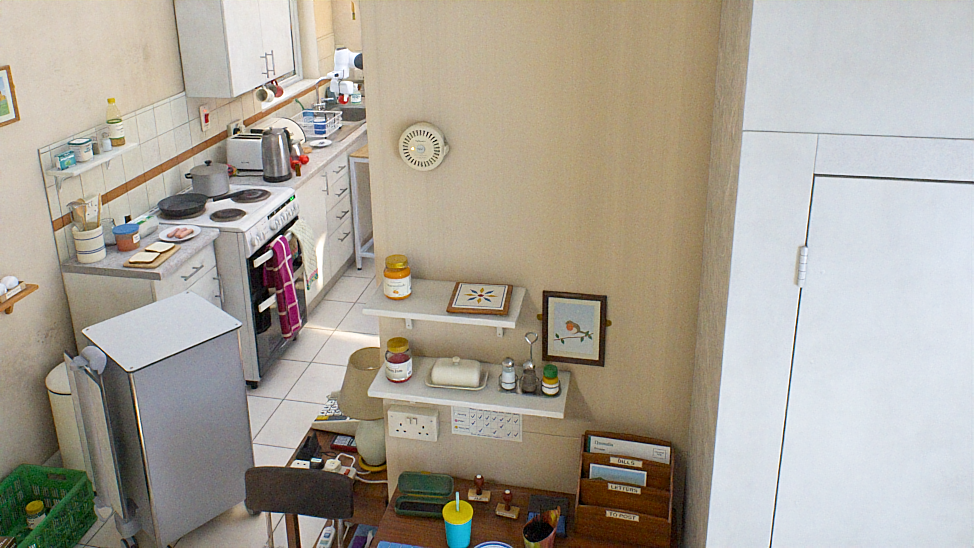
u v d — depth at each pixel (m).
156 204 4.169
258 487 2.419
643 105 1.919
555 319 2.142
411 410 2.314
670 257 2.021
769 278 1.402
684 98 1.893
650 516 2.057
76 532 3.159
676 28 1.848
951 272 1.330
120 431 3.026
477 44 1.965
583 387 2.190
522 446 2.292
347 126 5.653
